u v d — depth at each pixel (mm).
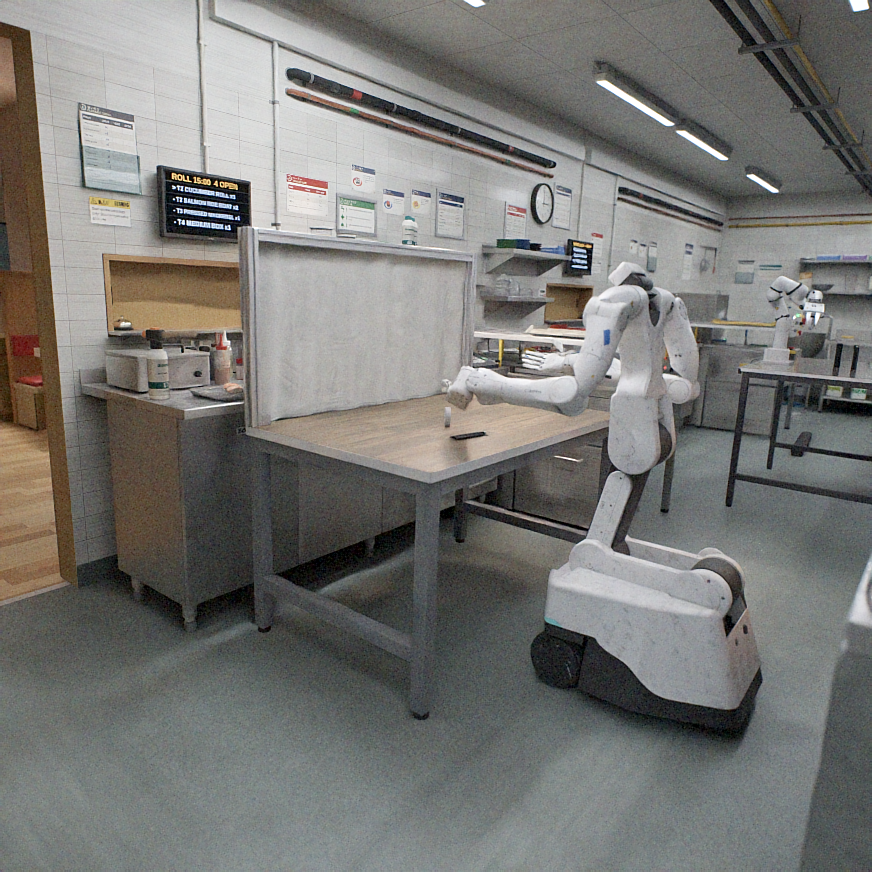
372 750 1835
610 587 2039
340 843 1524
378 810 1624
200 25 2744
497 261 4588
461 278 3140
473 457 1966
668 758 1845
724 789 1736
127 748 1808
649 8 3148
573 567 2213
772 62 3797
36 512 3590
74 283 2533
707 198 8151
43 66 2338
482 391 1980
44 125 2370
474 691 2122
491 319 4820
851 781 912
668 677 1919
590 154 5530
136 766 1742
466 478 1942
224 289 3187
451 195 4229
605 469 2802
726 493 4118
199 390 2455
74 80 2423
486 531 3547
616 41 3569
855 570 3202
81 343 2588
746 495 4378
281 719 1952
